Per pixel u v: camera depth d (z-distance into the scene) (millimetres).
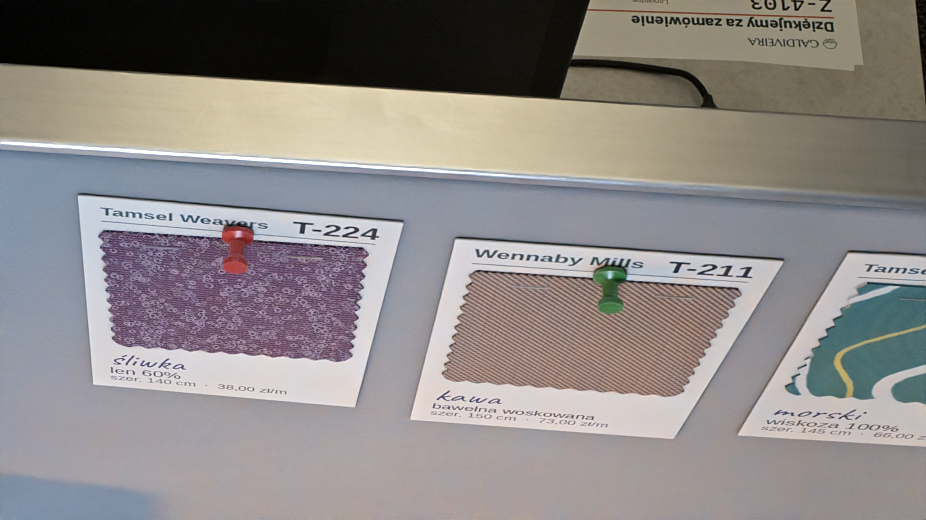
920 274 553
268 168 535
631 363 628
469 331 616
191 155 529
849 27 1020
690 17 1025
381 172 527
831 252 548
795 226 536
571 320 602
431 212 548
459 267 576
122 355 664
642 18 1026
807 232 538
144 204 557
